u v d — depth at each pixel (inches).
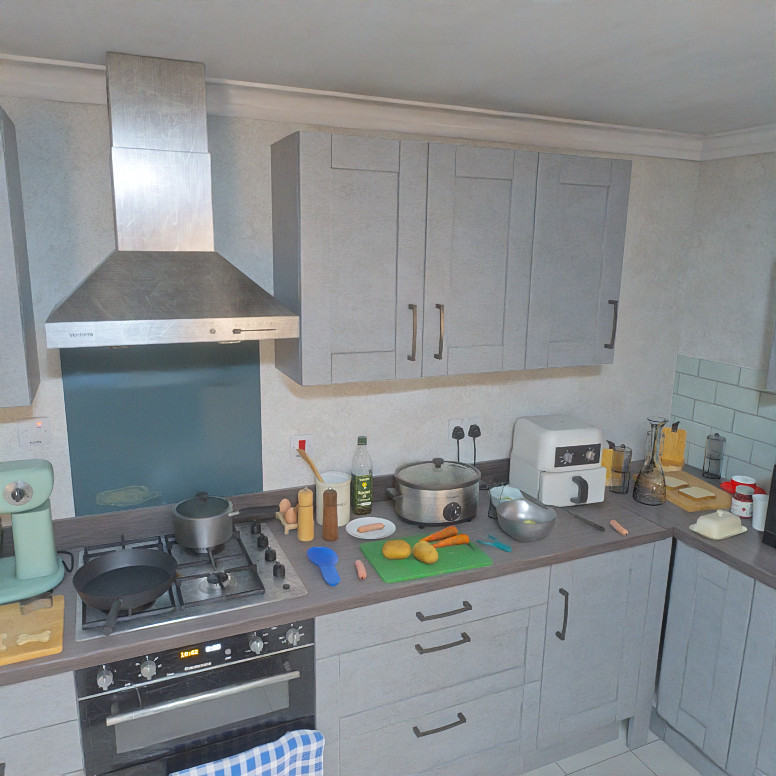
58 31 58.08
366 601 71.50
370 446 95.38
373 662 74.62
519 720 86.81
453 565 77.21
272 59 65.86
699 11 50.44
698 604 88.51
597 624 89.09
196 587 71.63
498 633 81.50
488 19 53.11
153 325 61.80
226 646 66.60
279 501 90.52
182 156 68.24
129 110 65.55
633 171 104.39
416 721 79.06
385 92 79.33
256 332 65.94
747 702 82.08
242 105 77.82
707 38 56.84
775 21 52.30
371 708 76.30
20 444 76.11
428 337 81.21
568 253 87.68
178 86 66.90
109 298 62.29
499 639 82.33
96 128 72.92
